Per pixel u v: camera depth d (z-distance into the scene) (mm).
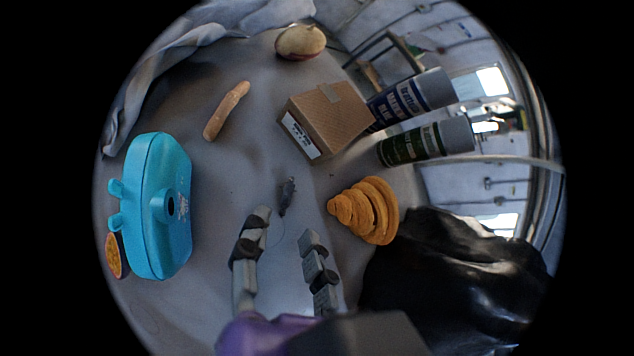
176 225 74
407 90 163
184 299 94
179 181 81
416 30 679
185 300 95
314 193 211
